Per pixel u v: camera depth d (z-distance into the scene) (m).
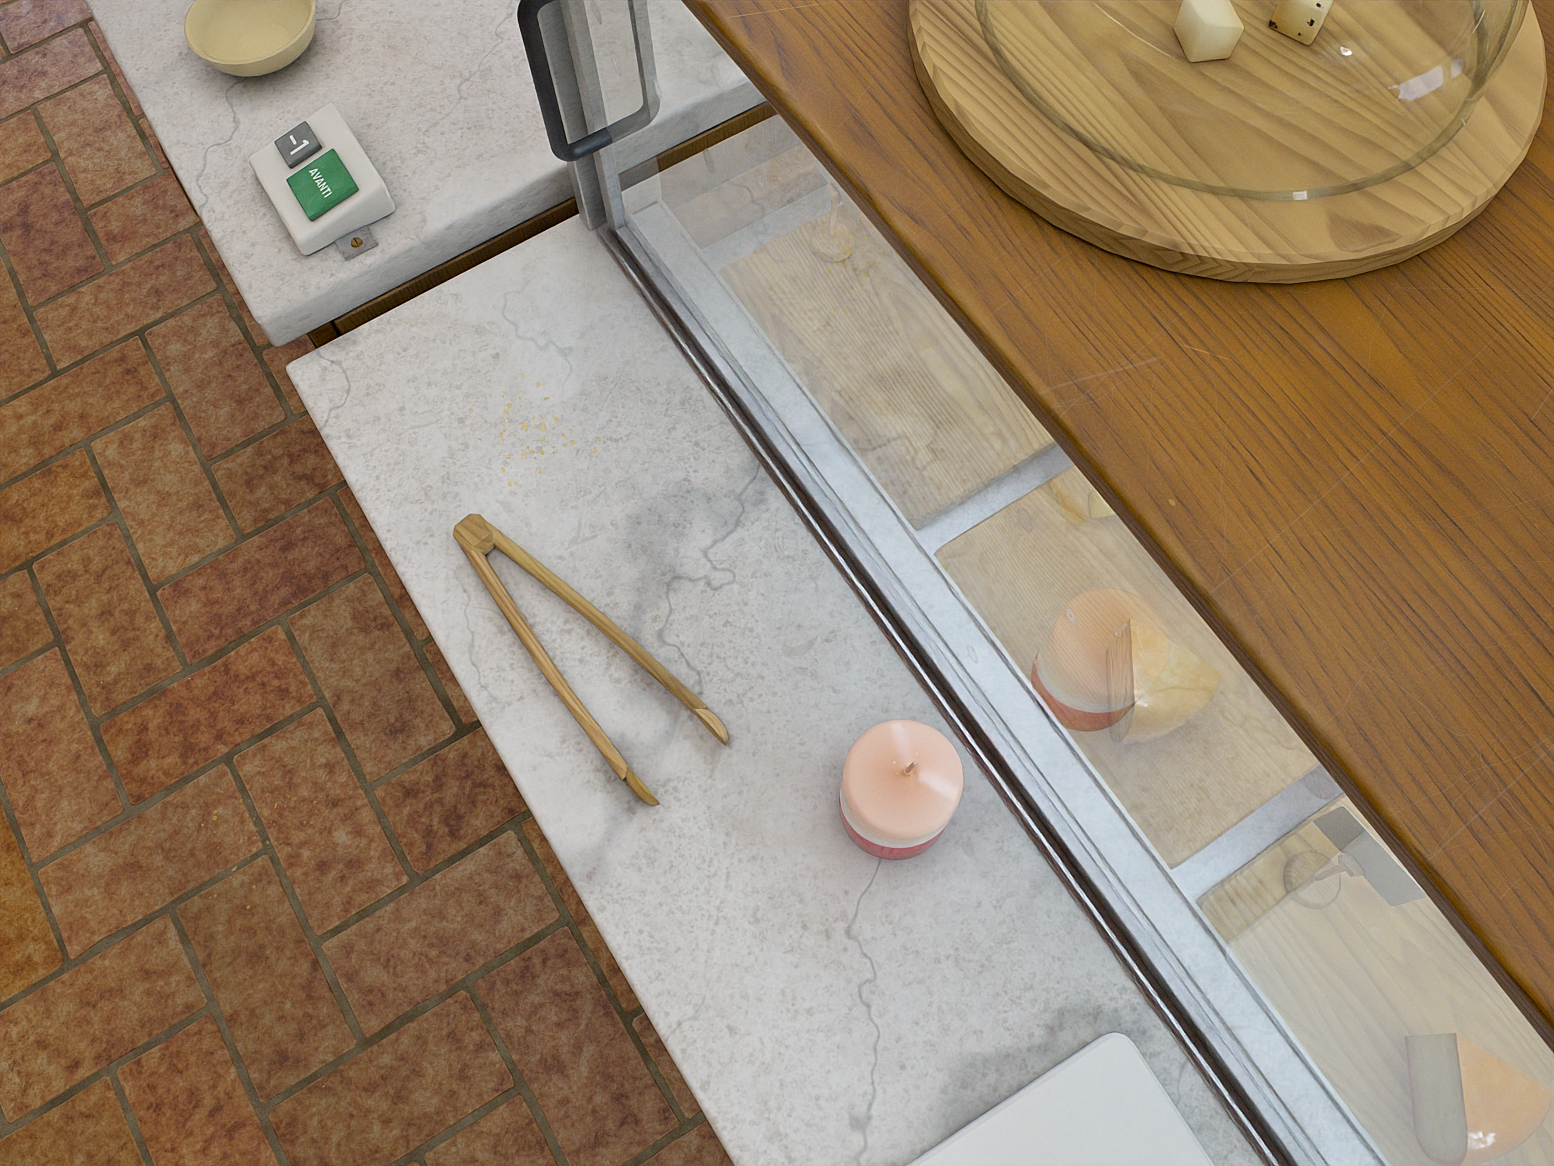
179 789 1.683
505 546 0.823
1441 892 0.343
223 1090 1.528
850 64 0.463
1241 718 0.845
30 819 1.669
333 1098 1.523
